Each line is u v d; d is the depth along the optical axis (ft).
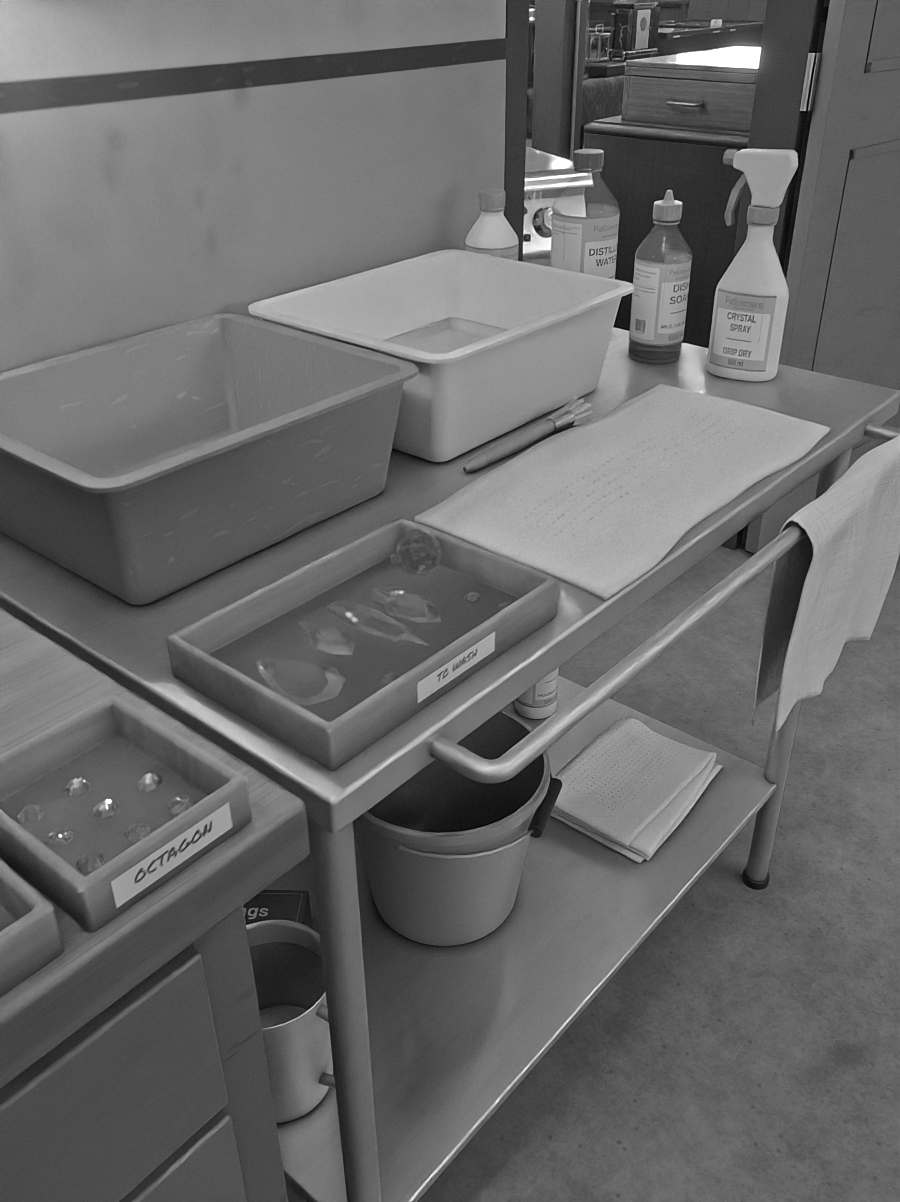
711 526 3.221
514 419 3.835
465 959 4.300
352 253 4.388
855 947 5.223
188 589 2.917
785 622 3.660
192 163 3.682
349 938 2.619
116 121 3.422
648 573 2.984
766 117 7.155
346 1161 3.108
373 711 2.296
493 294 4.423
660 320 4.395
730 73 7.874
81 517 2.728
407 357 3.361
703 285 8.514
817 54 6.769
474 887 4.128
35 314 3.427
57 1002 1.588
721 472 3.513
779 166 3.927
